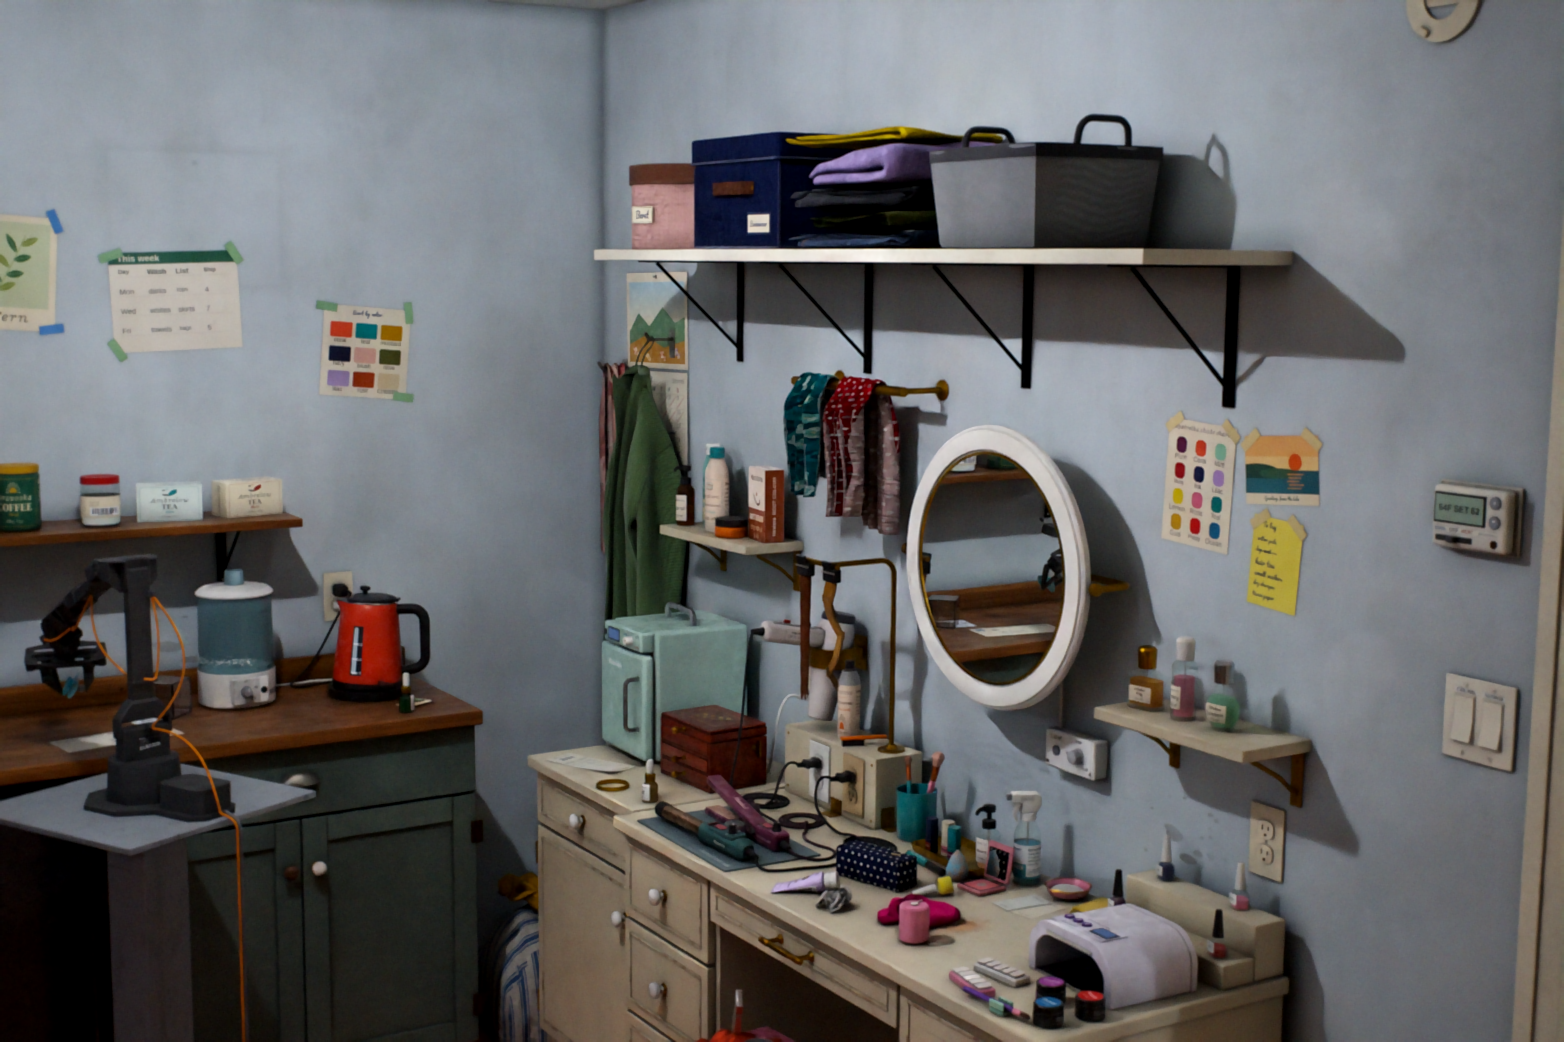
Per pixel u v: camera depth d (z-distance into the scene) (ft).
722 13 13.888
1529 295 8.337
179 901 11.691
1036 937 9.715
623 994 12.921
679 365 14.752
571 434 15.774
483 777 15.728
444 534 15.289
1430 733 8.942
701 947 11.603
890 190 10.863
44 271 13.463
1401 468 8.982
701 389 14.508
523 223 15.326
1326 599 9.422
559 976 13.782
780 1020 11.845
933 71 11.816
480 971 15.284
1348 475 9.253
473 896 14.099
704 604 14.688
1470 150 8.545
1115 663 10.759
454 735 13.863
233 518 13.873
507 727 15.788
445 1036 14.117
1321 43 9.221
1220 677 9.650
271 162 14.211
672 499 14.722
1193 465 10.130
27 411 13.520
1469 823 8.789
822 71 12.846
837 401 12.210
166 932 11.625
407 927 13.879
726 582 14.381
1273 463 9.652
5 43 13.159
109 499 13.335
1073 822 11.159
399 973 13.890
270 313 14.341
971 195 10.120
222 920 13.146
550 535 15.784
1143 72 10.261
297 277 14.416
